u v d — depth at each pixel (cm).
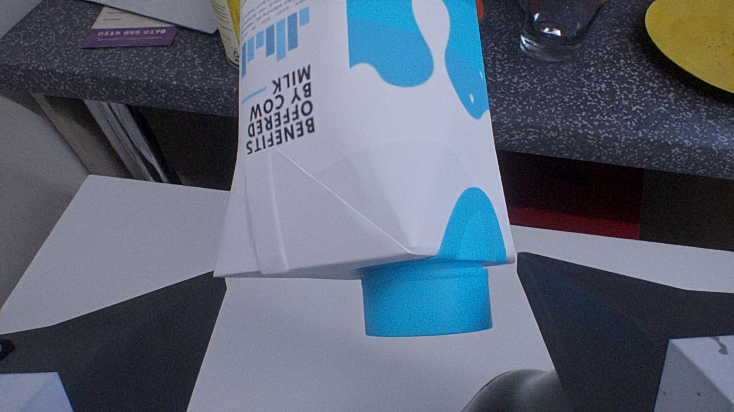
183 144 85.9
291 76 9.5
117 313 8.4
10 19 50.8
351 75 8.9
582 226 66.0
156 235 41.5
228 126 104.8
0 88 48.2
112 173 66.7
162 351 8.4
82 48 46.7
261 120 9.9
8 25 50.7
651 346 5.9
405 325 9.1
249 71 10.4
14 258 55.9
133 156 61.6
